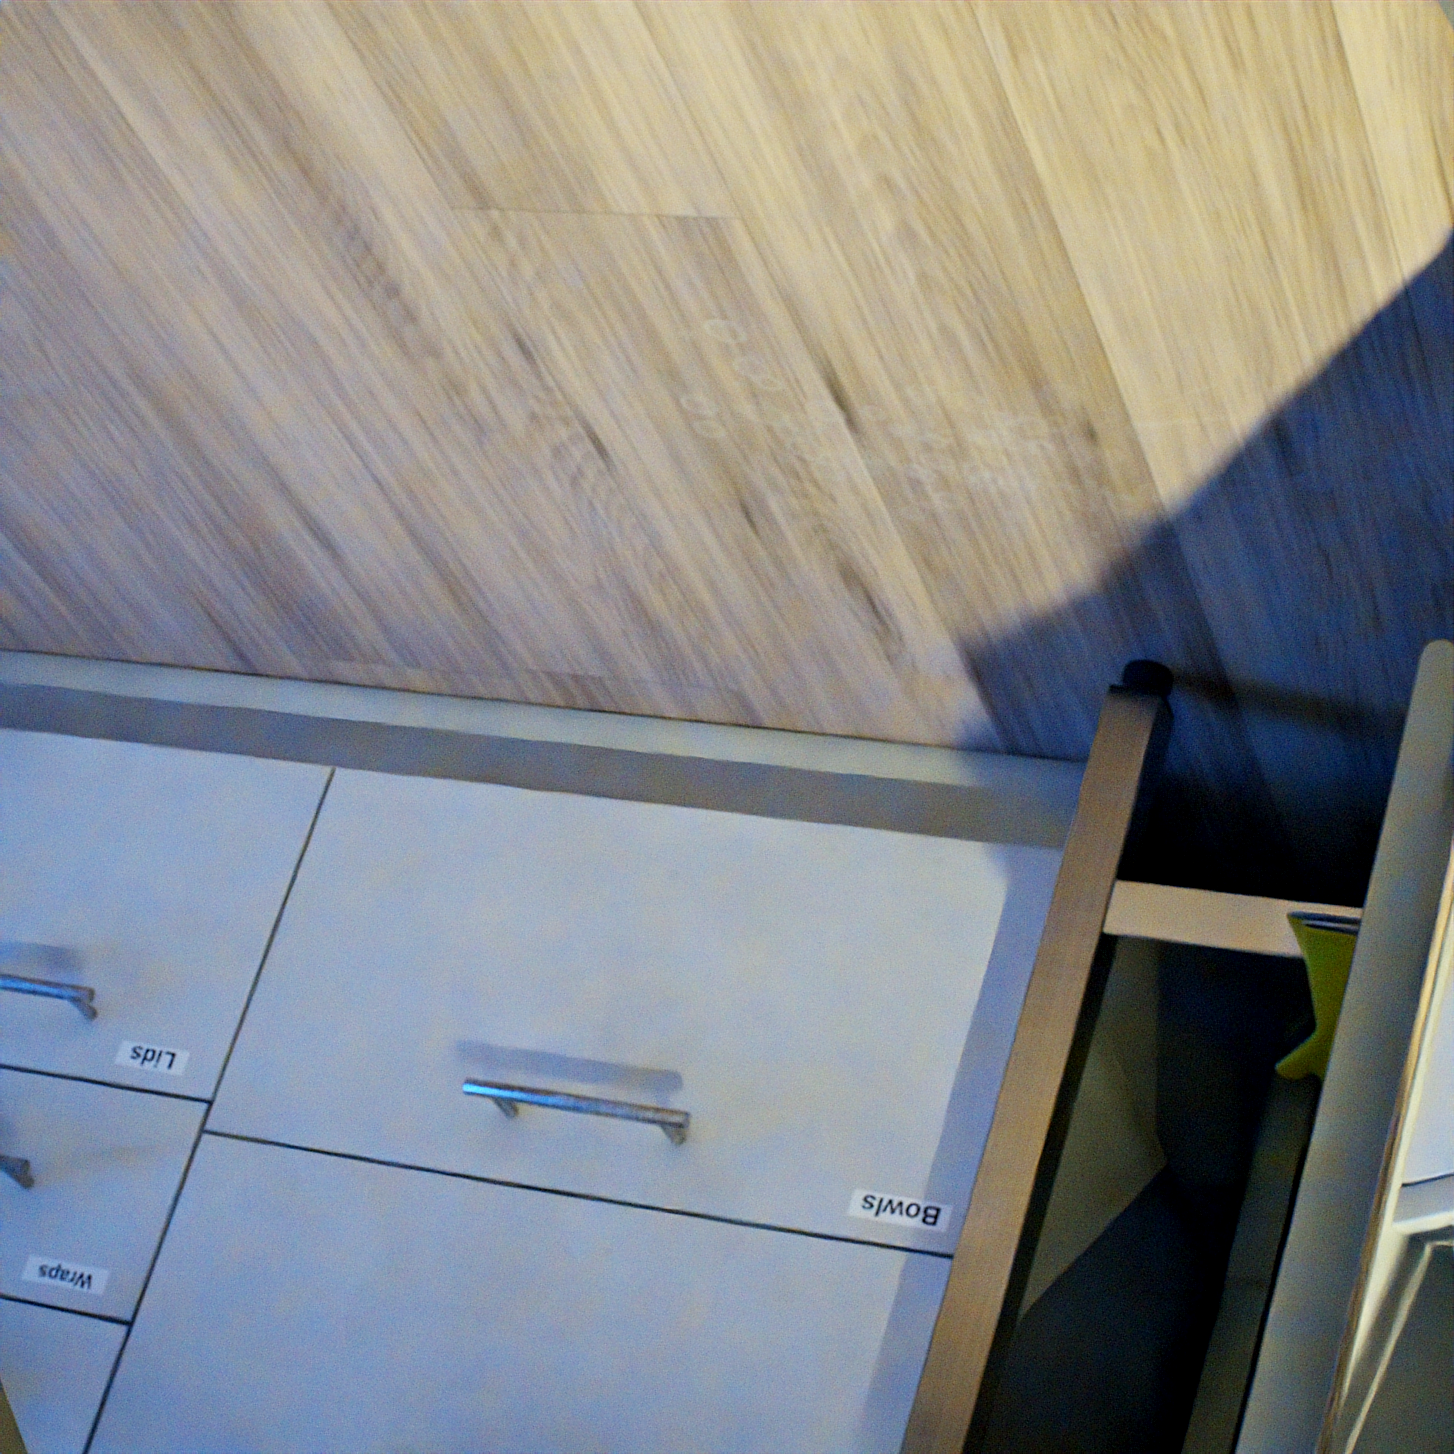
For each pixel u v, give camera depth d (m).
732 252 2.070
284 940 2.588
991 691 2.471
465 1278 2.400
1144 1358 2.659
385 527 2.512
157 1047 2.575
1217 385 2.048
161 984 2.603
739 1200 2.365
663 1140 2.406
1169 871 2.647
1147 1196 2.619
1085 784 2.329
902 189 1.964
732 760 2.618
